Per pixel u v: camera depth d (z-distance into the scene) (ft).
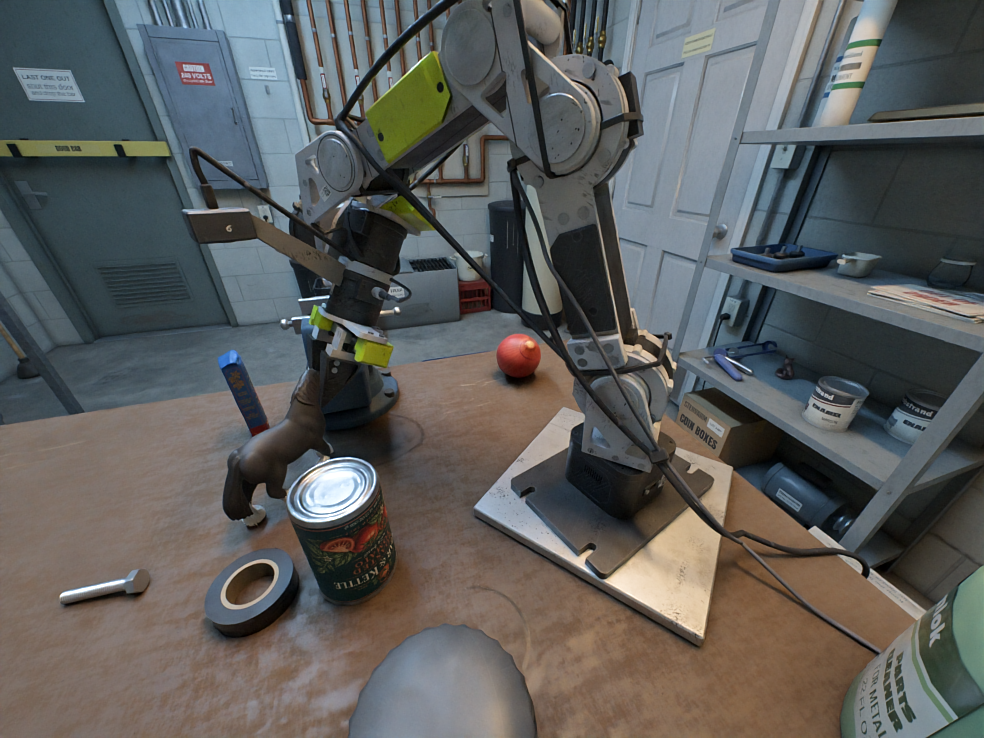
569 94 0.722
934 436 2.597
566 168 0.786
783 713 0.796
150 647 0.903
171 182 8.301
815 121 3.502
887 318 2.744
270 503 1.279
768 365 4.565
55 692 0.826
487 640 0.709
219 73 7.233
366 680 0.846
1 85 6.890
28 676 0.852
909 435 3.293
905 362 3.673
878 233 3.707
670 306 6.510
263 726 0.777
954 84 3.092
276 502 1.283
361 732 0.595
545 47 0.894
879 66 3.502
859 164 3.759
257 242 9.160
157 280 9.073
